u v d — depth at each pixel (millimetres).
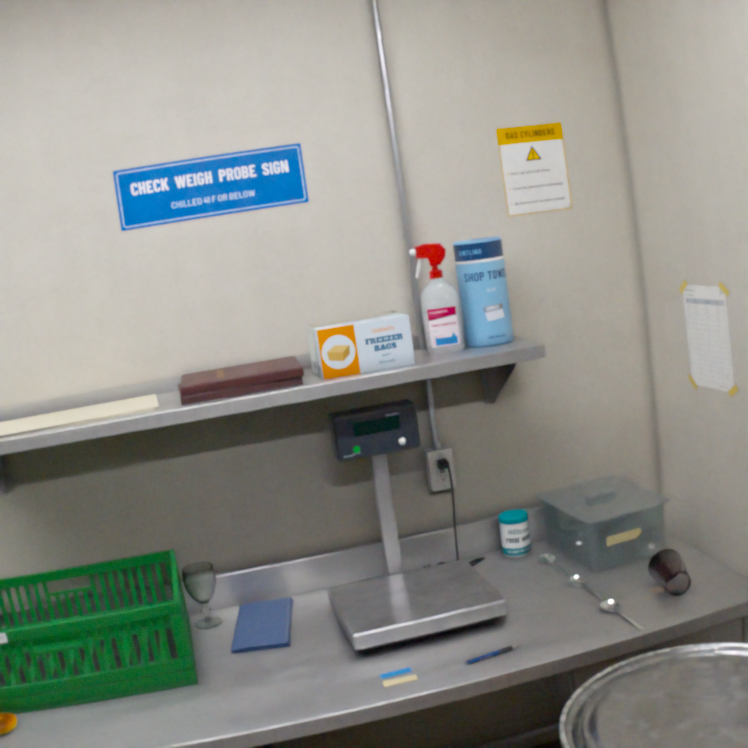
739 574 2280
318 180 2518
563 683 2147
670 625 2086
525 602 2353
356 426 2403
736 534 2458
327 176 2522
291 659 2220
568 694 2124
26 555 2478
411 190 2576
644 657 1916
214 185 2459
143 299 2460
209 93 2424
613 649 2058
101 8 2330
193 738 1890
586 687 1839
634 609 2203
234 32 2415
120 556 2536
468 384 2686
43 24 2302
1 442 2155
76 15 2318
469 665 2065
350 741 2760
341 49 2483
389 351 2374
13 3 2275
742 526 2423
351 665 2148
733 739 1541
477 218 2627
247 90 2445
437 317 2471
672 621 2101
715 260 2352
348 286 2574
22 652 2041
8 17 2278
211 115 2434
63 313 2419
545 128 2634
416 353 2560
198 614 2566
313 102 2487
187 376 2440
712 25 2129
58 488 2475
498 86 2590
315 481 2627
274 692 2061
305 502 2629
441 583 2383
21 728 1983
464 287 2499
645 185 2632
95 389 2463
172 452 2530
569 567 2529
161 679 2118
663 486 2844
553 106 2632
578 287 2720
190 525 2567
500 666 2037
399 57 2519
